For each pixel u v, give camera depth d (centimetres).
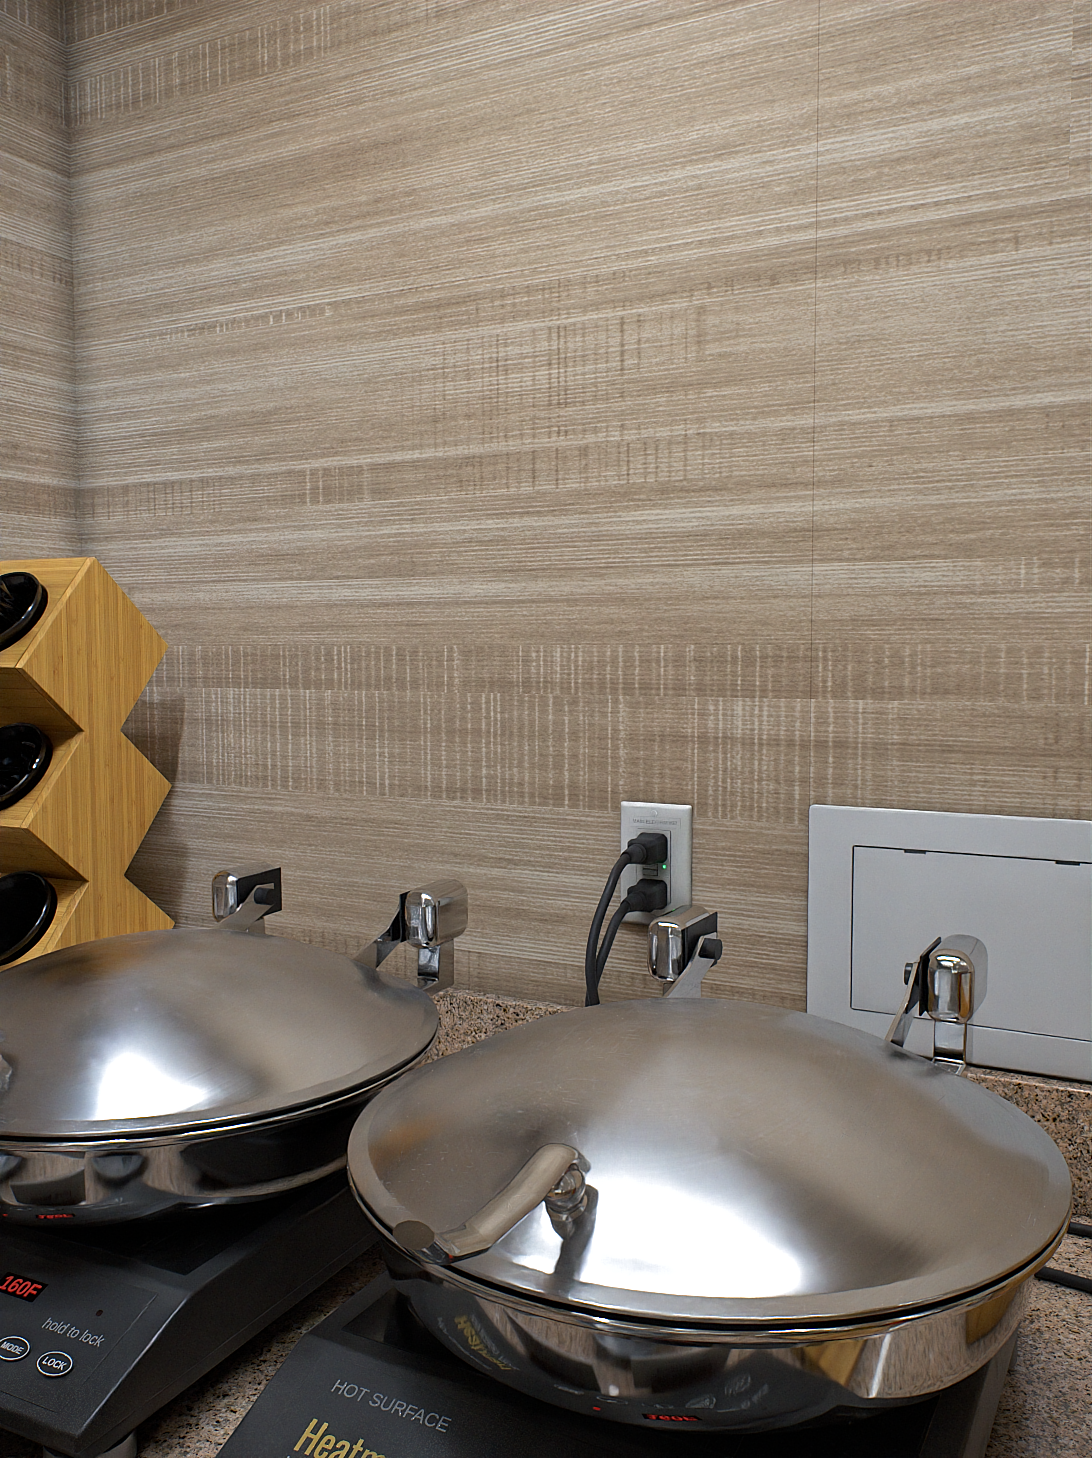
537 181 113.5
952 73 96.2
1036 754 96.4
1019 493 95.8
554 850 117.0
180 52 132.5
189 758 138.2
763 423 105.0
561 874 116.8
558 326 113.4
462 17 116.1
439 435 120.2
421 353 120.6
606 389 111.6
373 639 125.4
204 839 137.9
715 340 106.5
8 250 134.2
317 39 124.0
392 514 123.3
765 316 104.3
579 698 114.8
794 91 102.0
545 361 114.3
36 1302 70.5
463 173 117.1
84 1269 72.3
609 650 113.0
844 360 101.4
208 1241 75.0
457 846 122.2
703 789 109.6
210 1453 67.4
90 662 121.8
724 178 105.2
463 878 122.1
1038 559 95.4
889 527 100.6
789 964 106.8
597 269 111.3
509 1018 118.2
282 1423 60.3
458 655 120.7
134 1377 65.4
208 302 132.8
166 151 134.3
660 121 107.6
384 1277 70.8
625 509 111.4
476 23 115.5
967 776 98.9
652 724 111.5
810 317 102.5
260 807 133.8
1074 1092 94.7
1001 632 97.0
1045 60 93.0
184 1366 68.8
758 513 105.7
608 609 112.8
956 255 96.9
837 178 100.8
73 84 140.1
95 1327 68.1
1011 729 97.1
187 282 134.0
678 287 107.8
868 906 102.7
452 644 121.0
